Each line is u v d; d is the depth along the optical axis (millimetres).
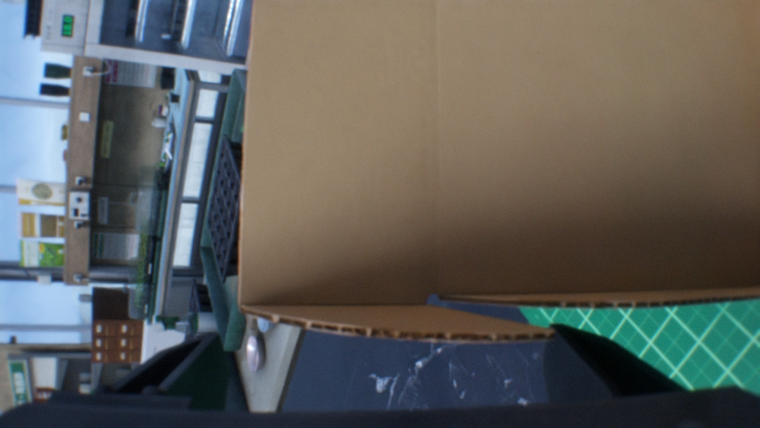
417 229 125
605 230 156
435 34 133
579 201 151
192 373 116
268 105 111
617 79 166
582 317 386
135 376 117
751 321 273
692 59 192
